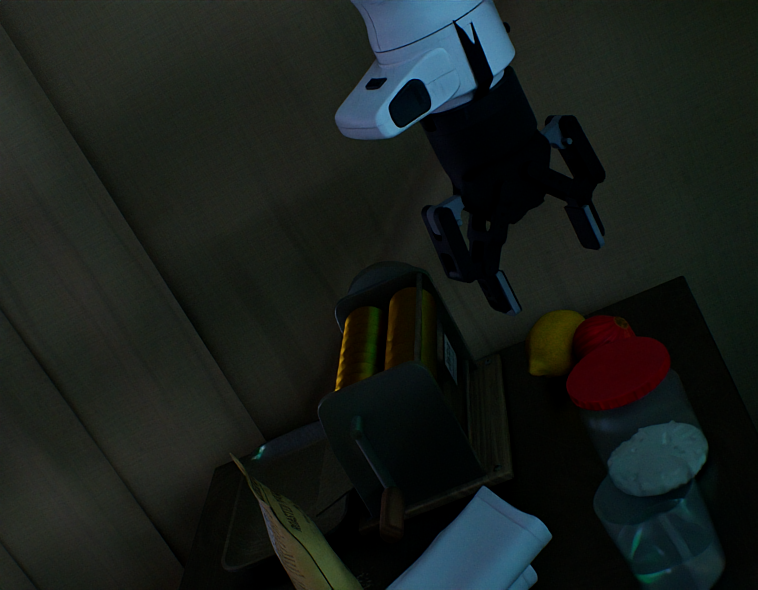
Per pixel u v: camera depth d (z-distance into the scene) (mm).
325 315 1636
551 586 1077
